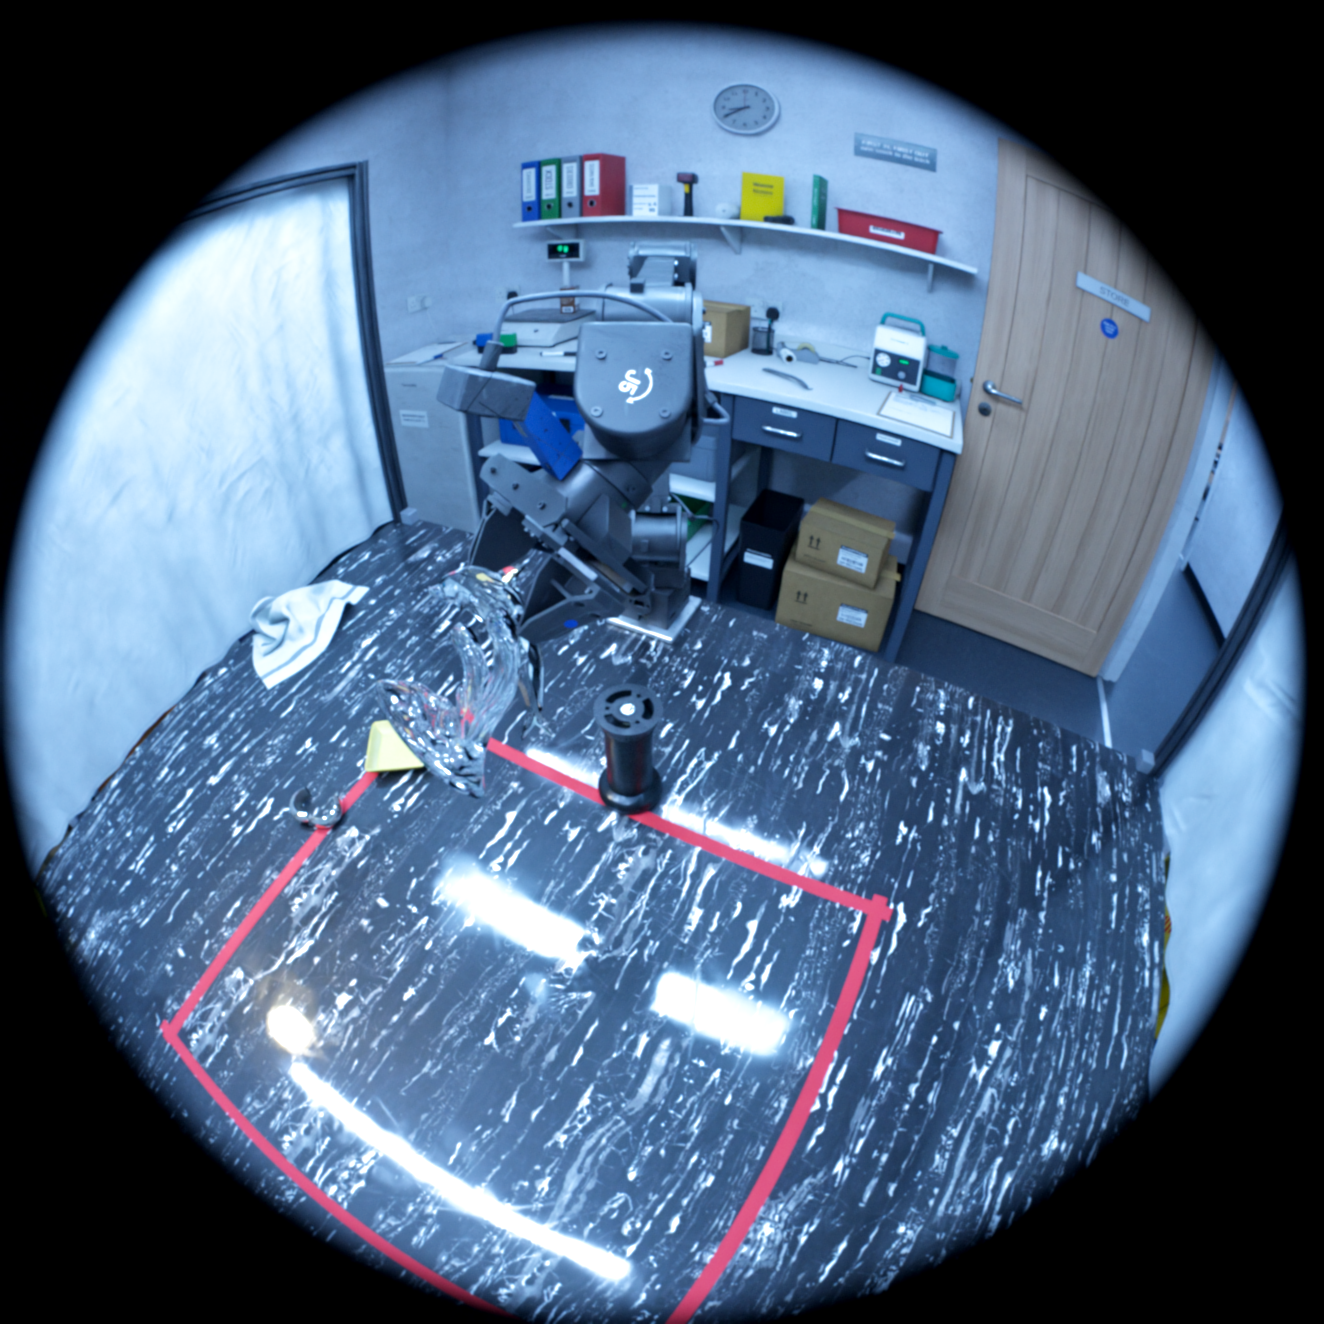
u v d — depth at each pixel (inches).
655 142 61.87
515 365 73.00
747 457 85.44
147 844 24.08
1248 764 18.16
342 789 28.42
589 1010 21.26
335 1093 17.07
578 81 55.63
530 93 58.97
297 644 36.41
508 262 85.94
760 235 68.14
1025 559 76.24
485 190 76.17
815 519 78.68
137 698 28.95
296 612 37.24
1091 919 22.39
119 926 19.86
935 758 30.49
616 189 66.58
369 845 26.19
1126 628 73.65
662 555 32.99
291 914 22.95
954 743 31.22
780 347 73.28
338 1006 20.09
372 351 36.83
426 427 87.38
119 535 24.18
